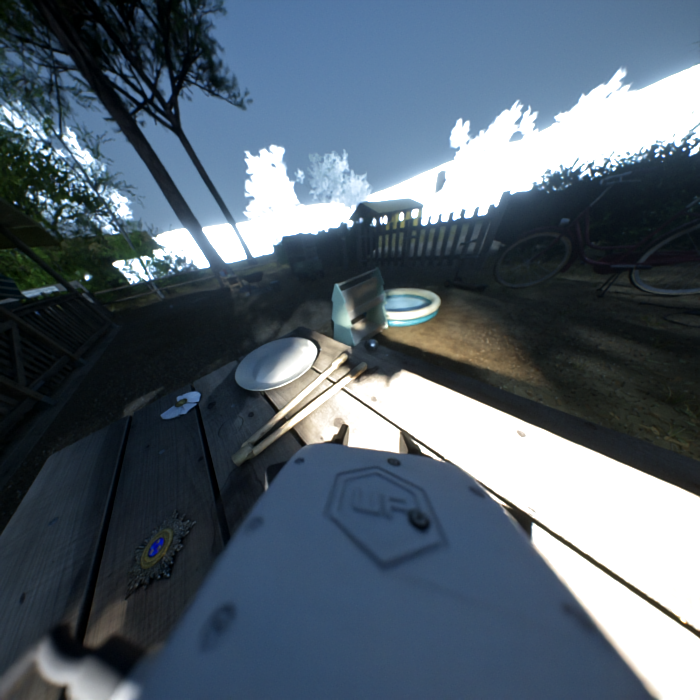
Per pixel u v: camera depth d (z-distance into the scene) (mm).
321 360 479
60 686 150
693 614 132
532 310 1803
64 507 271
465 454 241
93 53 7969
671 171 2000
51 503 279
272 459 279
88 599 192
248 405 385
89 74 3557
